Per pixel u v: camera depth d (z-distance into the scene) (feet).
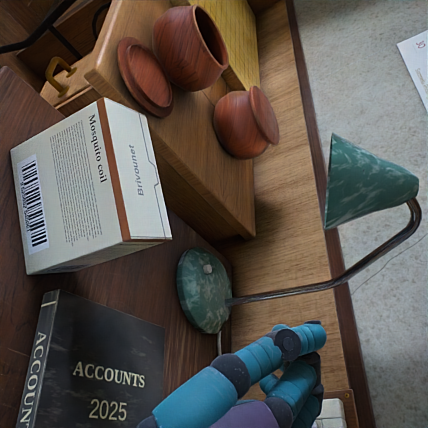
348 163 1.467
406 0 3.045
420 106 2.440
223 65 2.120
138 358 1.459
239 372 0.652
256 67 3.400
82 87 1.706
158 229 1.189
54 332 1.193
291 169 2.717
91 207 1.144
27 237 1.264
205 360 1.949
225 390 0.622
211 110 2.483
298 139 2.839
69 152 1.205
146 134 1.295
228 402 0.615
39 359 1.153
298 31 3.582
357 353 1.854
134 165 1.184
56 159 1.230
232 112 2.291
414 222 1.609
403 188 1.494
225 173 2.367
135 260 1.728
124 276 1.637
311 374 0.726
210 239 2.535
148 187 1.211
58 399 1.137
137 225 1.108
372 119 2.586
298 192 2.574
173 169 2.032
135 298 1.654
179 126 2.038
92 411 1.221
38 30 3.776
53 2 5.535
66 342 1.218
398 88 2.612
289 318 2.135
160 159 1.977
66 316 1.247
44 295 1.277
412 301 1.862
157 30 1.944
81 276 1.443
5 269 1.199
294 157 2.763
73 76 1.848
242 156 2.425
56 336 1.194
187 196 2.200
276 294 1.978
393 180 1.490
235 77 2.850
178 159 1.951
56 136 1.238
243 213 2.417
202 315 1.922
